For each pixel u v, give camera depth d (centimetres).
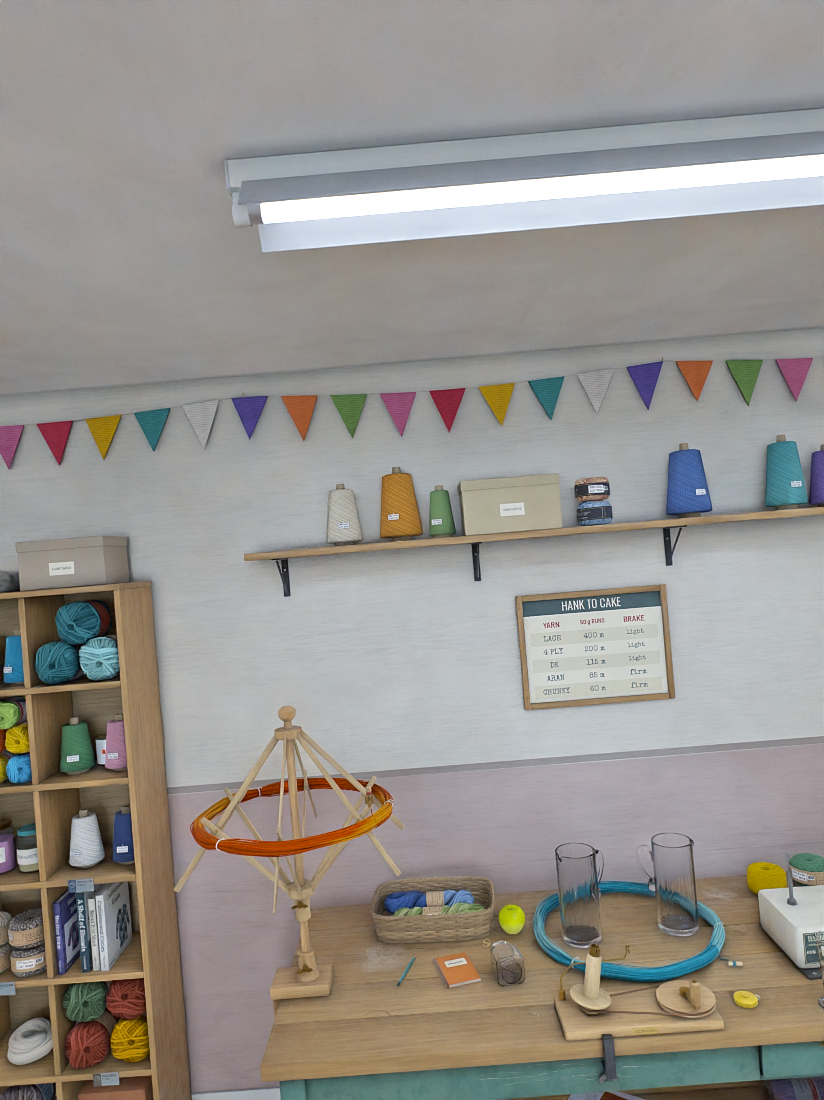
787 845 251.7
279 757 253.6
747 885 232.4
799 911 191.5
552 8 91.8
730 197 128.6
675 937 205.7
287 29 91.8
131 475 254.7
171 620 254.3
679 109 115.9
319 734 253.5
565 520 253.1
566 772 252.6
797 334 252.6
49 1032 238.5
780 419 252.5
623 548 252.8
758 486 252.4
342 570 253.8
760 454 252.5
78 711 252.7
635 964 194.3
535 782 252.7
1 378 233.5
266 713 253.8
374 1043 171.1
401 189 112.8
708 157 113.1
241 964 253.4
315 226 128.7
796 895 199.9
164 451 254.6
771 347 252.6
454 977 193.5
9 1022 251.5
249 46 94.2
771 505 239.1
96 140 111.6
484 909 213.1
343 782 217.3
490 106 111.1
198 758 253.9
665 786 252.2
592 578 252.9
